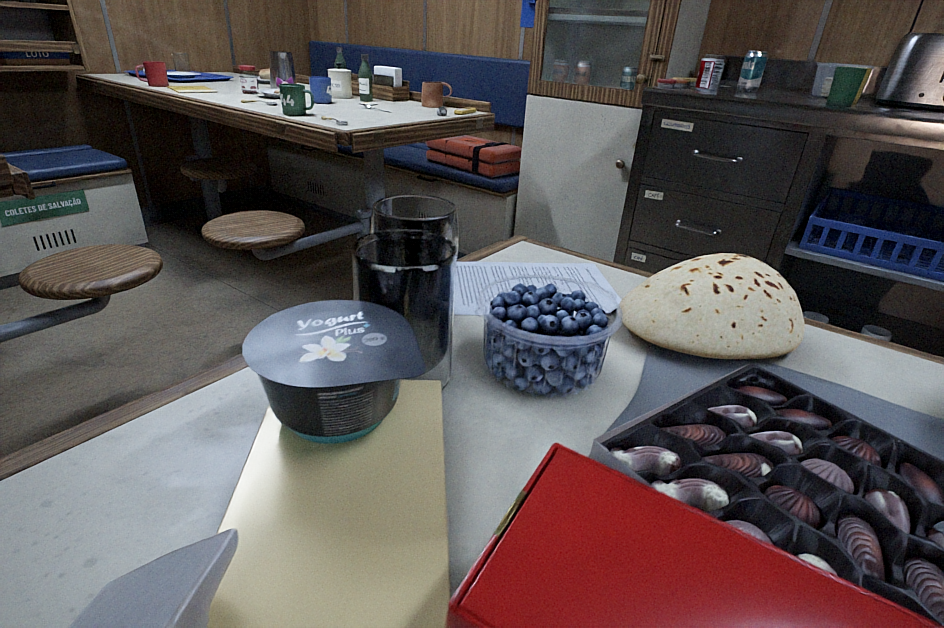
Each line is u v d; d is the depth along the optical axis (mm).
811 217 1548
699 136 1629
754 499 330
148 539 306
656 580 197
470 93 2683
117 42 2491
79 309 1342
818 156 1475
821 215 1907
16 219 2079
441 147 2502
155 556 297
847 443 384
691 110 1595
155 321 1984
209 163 2322
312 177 3103
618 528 215
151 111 2699
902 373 518
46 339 1835
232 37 2900
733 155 1592
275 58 2260
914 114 1362
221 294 2208
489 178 2373
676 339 502
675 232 1775
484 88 2626
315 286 2327
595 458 365
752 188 1592
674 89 1647
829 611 194
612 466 352
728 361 515
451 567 302
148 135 2723
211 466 358
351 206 2988
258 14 2972
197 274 2364
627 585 194
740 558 209
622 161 2010
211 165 2294
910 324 1926
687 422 408
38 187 2062
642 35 2145
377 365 318
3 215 2043
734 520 324
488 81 2599
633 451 366
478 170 2392
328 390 305
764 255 1637
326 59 3193
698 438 387
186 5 2671
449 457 379
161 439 378
